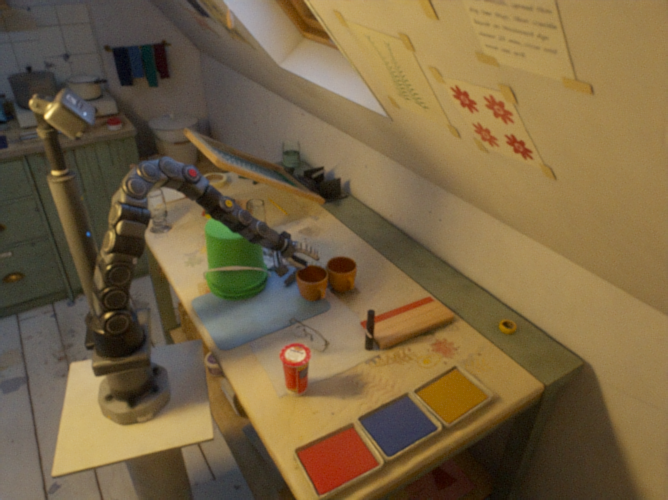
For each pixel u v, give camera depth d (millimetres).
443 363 1250
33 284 2633
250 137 2804
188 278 1526
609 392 1257
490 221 1437
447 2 692
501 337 1337
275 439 1061
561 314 1315
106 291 1028
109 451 1121
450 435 1076
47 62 2705
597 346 1248
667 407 1135
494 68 746
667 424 1147
